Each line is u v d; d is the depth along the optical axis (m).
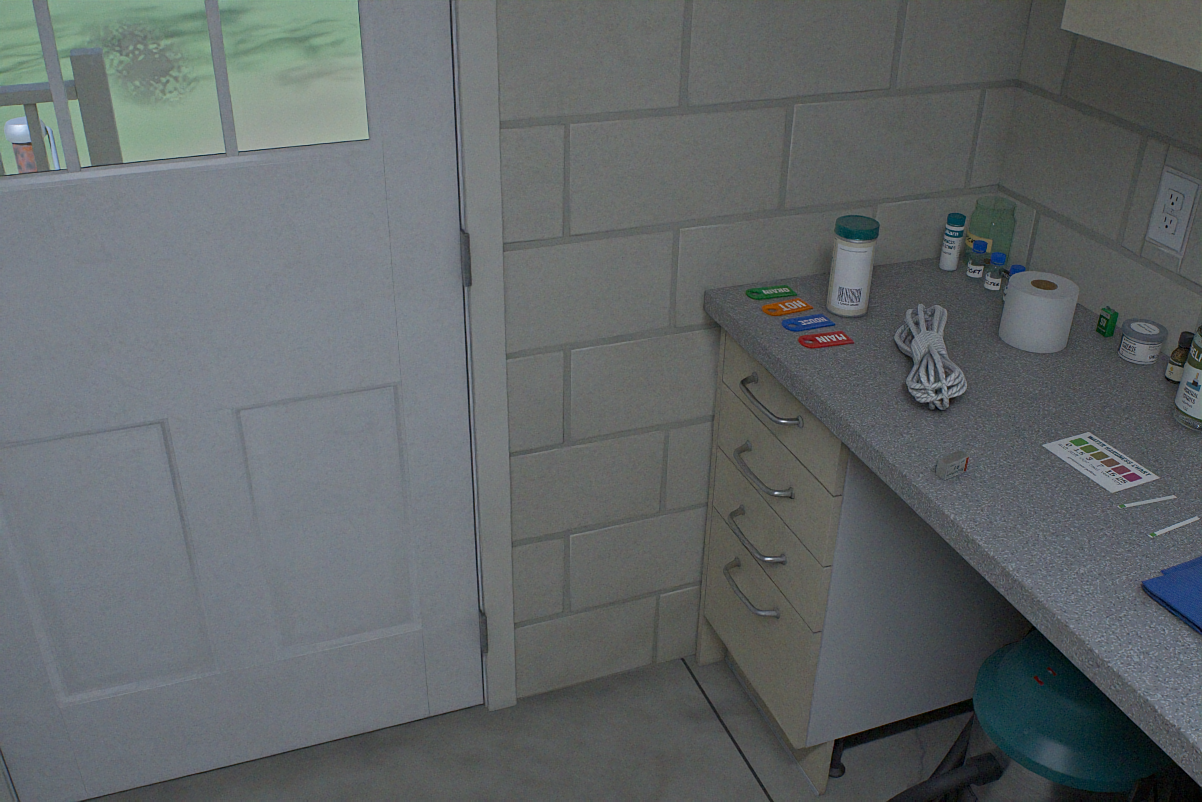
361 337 1.848
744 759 2.227
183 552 1.930
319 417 1.894
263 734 2.169
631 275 1.972
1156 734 1.132
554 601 2.267
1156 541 1.374
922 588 1.959
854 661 1.988
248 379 1.812
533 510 2.138
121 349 1.715
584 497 2.167
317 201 1.715
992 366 1.775
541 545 2.187
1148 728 1.142
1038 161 2.052
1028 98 2.049
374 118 1.691
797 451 1.865
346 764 2.200
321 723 2.207
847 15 1.880
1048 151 2.023
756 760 2.225
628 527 2.242
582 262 1.926
